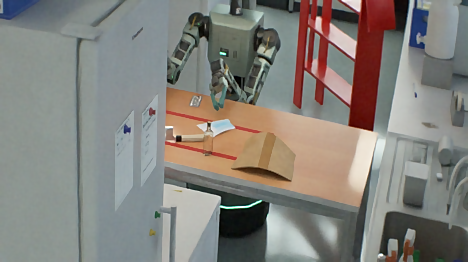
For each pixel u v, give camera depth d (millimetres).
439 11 4407
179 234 3327
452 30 4435
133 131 2529
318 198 3716
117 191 2463
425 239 3438
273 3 8492
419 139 3992
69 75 2202
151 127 2697
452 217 3055
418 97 4409
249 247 4955
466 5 4540
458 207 3500
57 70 2207
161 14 2633
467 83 4632
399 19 8525
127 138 2484
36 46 2200
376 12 5583
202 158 3930
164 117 2825
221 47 4714
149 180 2759
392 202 3503
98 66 2181
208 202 3537
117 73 2326
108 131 2322
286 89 6844
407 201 3495
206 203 3530
